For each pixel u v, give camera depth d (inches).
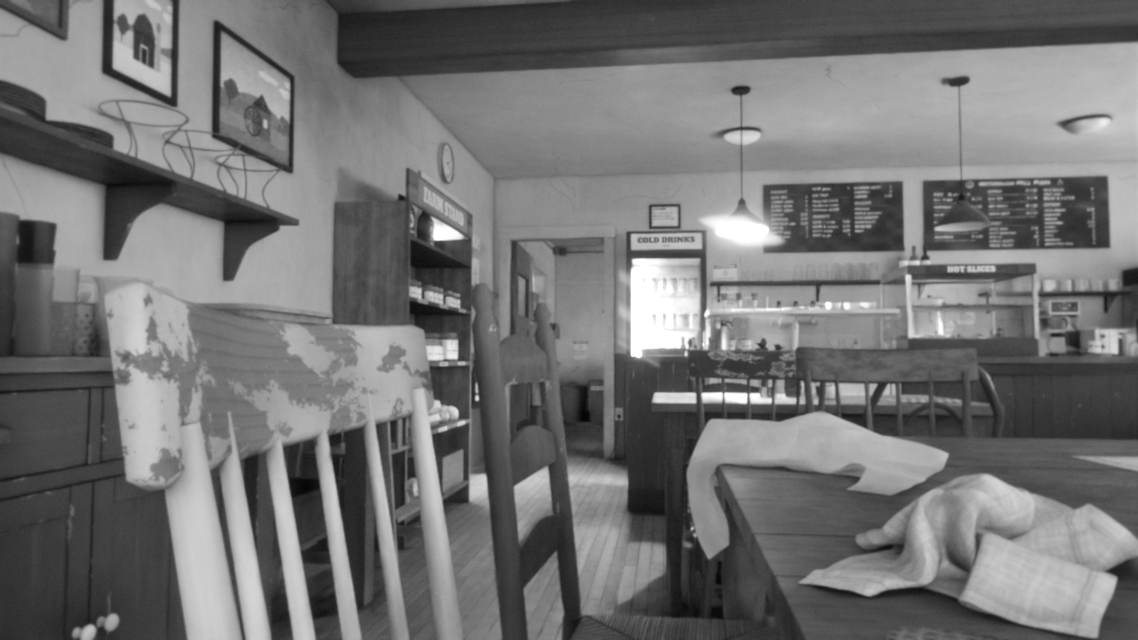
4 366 45.89
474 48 138.01
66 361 50.63
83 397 53.34
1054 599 16.58
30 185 73.04
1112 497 31.32
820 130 213.04
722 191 260.04
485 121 205.83
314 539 96.22
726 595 53.45
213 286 102.54
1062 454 45.56
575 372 413.72
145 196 82.12
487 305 38.20
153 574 60.84
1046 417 157.75
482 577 117.90
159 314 11.83
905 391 161.55
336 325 23.10
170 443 11.44
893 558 21.42
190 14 97.76
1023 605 16.54
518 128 212.00
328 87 137.75
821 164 250.17
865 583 18.21
